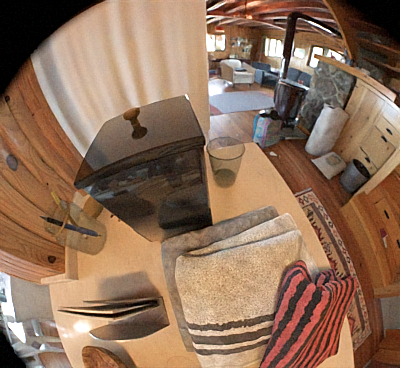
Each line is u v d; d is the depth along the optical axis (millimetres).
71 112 267
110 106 361
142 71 300
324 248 1092
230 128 1875
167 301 189
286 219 213
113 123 116
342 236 1140
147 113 116
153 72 321
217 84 3197
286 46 840
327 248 1090
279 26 1349
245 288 146
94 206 249
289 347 97
